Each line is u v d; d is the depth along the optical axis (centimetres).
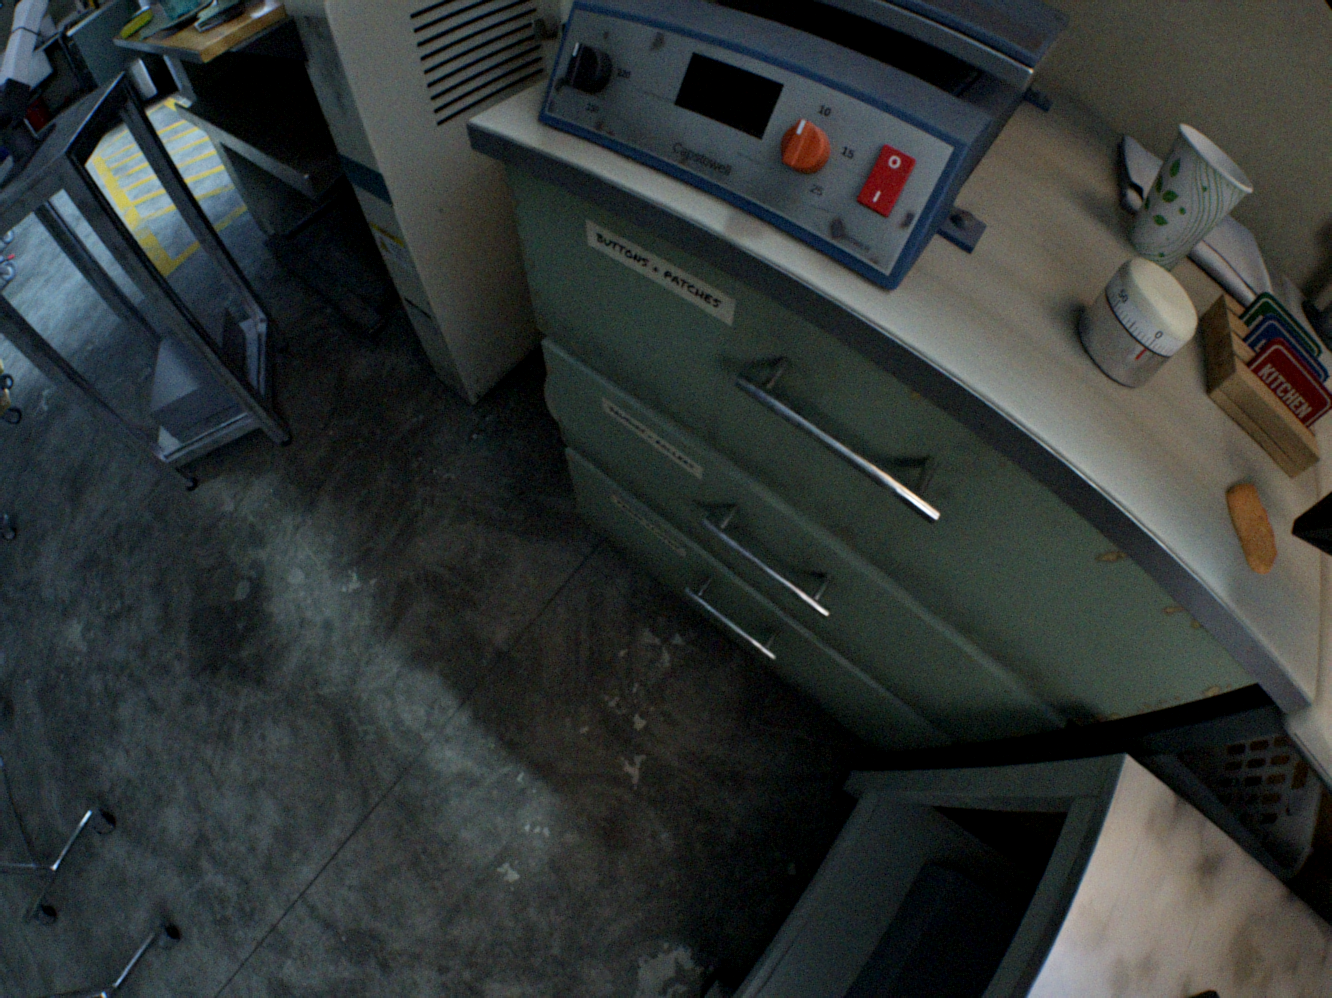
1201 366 28.9
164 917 76.1
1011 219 33.9
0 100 38.7
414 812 92.4
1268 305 24.8
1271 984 20.1
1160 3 31.8
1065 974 25.5
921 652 55.0
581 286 49.3
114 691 96.5
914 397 32.8
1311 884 46.6
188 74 97.4
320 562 113.4
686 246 33.7
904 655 58.1
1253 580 21.8
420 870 87.7
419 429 128.6
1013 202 35.1
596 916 85.8
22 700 91.4
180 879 80.6
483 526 118.0
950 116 24.5
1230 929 24.2
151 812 85.9
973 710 55.6
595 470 84.3
